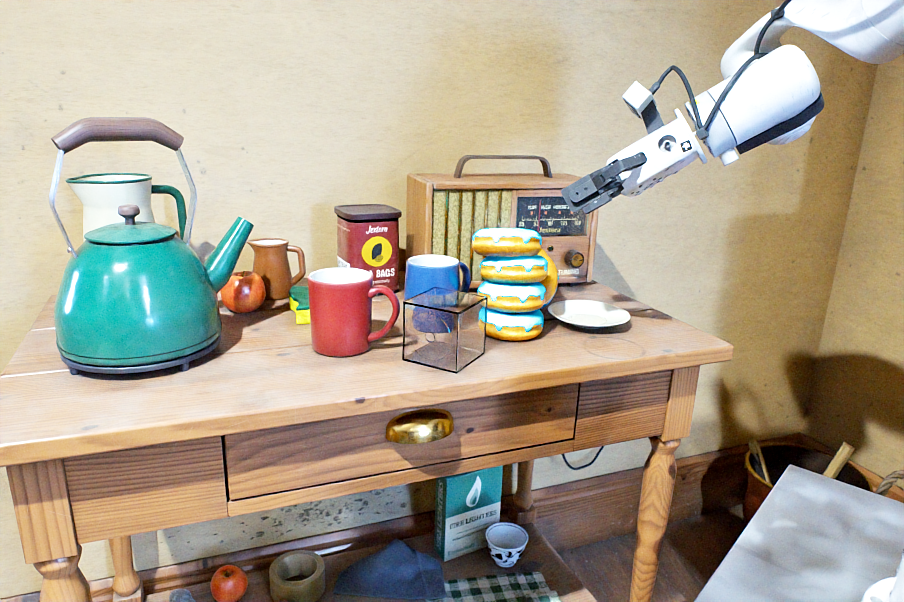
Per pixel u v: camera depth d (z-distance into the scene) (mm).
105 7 946
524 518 1411
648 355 843
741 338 1639
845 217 1654
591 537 1616
